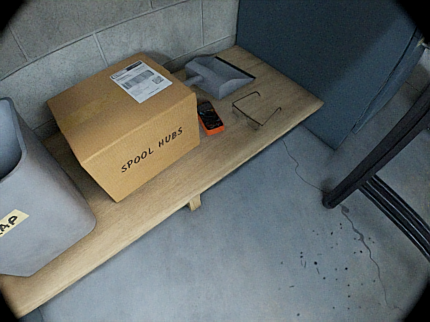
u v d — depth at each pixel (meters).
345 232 0.685
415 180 0.781
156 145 0.537
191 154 0.662
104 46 0.654
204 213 0.728
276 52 0.836
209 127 0.682
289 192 0.766
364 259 0.637
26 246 0.392
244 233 0.692
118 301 0.587
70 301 0.581
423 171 0.802
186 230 0.699
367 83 0.612
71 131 0.456
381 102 0.685
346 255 0.646
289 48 0.777
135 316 0.568
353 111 0.702
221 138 0.694
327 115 0.801
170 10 0.707
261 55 0.909
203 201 0.751
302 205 0.739
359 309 0.561
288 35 0.748
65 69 0.622
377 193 0.522
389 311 0.547
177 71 0.883
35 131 0.684
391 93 0.740
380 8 0.465
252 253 0.659
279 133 0.703
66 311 0.565
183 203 0.581
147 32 0.713
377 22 0.494
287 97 0.794
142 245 0.674
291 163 0.830
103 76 0.557
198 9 0.769
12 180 0.281
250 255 0.656
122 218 0.557
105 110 0.487
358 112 0.689
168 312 0.575
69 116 0.480
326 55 0.674
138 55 0.605
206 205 0.743
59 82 0.636
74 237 0.497
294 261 0.643
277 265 0.639
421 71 1.199
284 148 0.868
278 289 0.603
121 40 0.676
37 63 0.556
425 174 0.794
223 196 0.760
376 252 0.646
